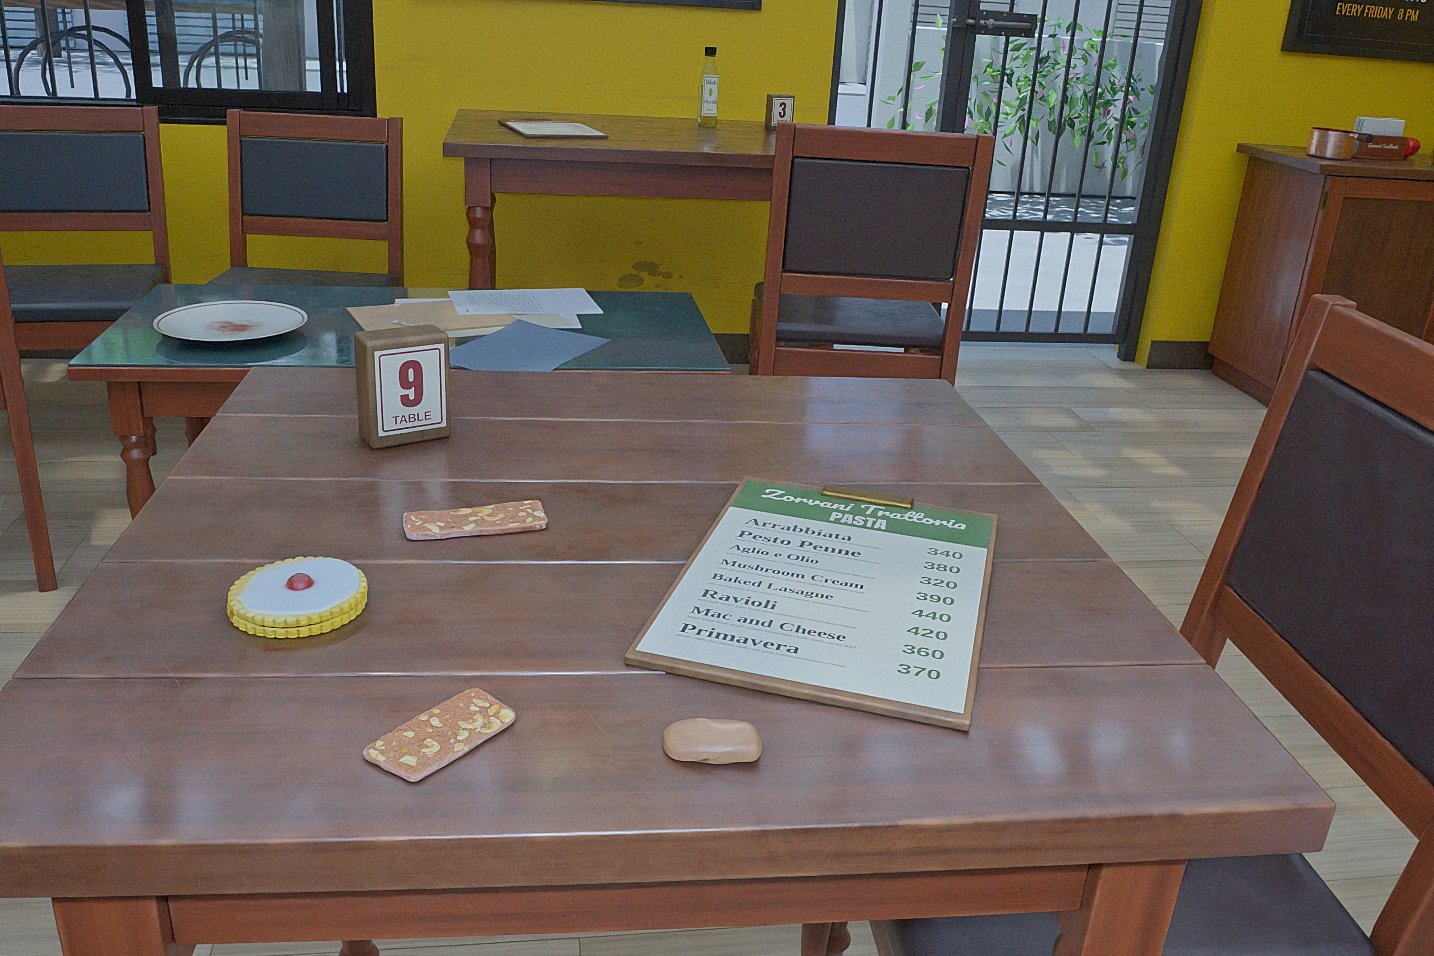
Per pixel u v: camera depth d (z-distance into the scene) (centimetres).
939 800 59.2
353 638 70.1
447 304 244.0
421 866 55.1
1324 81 371.1
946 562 82.4
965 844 58.5
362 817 55.4
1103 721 66.6
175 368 200.9
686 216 357.0
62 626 69.2
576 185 274.7
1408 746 93.1
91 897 58.9
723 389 116.9
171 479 89.4
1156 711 67.8
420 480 92.4
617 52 335.9
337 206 301.7
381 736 61.4
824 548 83.3
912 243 239.2
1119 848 59.8
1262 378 368.4
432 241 348.2
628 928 65.2
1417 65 373.7
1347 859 170.8
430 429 99.2
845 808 58.2
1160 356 399.0
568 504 89.6
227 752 59.3
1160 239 390.1
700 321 244.8
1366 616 99.9
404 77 329.7
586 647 70.8
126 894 53.8
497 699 65.2
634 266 360.2
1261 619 115.1
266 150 297.9
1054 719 66.5
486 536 83.7
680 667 68.2
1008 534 89.2
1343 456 105.5
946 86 361.3
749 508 88.8
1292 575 110.3
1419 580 94.5
